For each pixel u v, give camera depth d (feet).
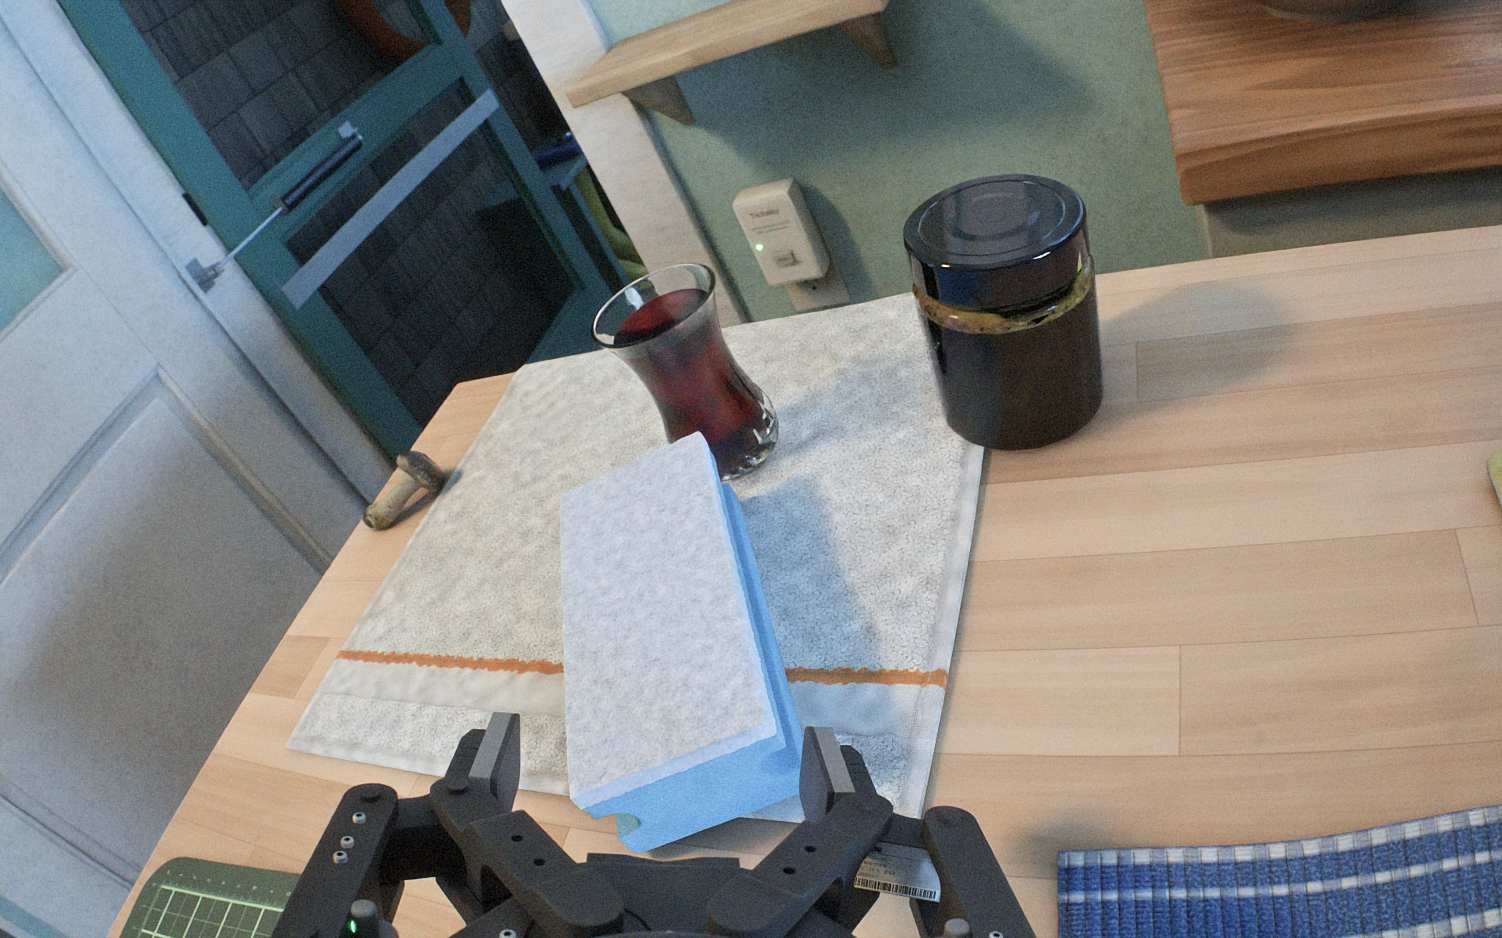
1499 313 1.077
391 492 1.789
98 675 3.836
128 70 4.196
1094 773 0.897
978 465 1.272
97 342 4.001
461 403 2.090
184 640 4.309
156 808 3.989
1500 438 0.948
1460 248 1.195
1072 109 2.629
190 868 1.281
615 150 3.128
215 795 1.410
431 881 1.117
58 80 3.917
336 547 5.296
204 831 1.352
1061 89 2.595
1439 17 1.523
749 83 2.870
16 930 3.449
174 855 1.335
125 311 4.156
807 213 3.087
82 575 3.835
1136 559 1.068
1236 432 1.141
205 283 4.770
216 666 4.462
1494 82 1.296
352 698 1.435
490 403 2.028
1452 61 1.391
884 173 2.976
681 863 0.583
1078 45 2.481
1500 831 0.655
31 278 3.958
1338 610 0.903
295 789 1.346
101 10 4.017
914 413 1.407
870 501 1.307
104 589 3.934
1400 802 0.731
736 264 3.416
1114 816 0.855
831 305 3.433
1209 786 0.833
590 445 1.707
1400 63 1.450
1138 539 1.088
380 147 6.008
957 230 1.142
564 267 7.851
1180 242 2.832
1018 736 0.965
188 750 4.222
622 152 3.127
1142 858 0.800
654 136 3.087
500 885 0.570
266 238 5.051
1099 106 2.596
